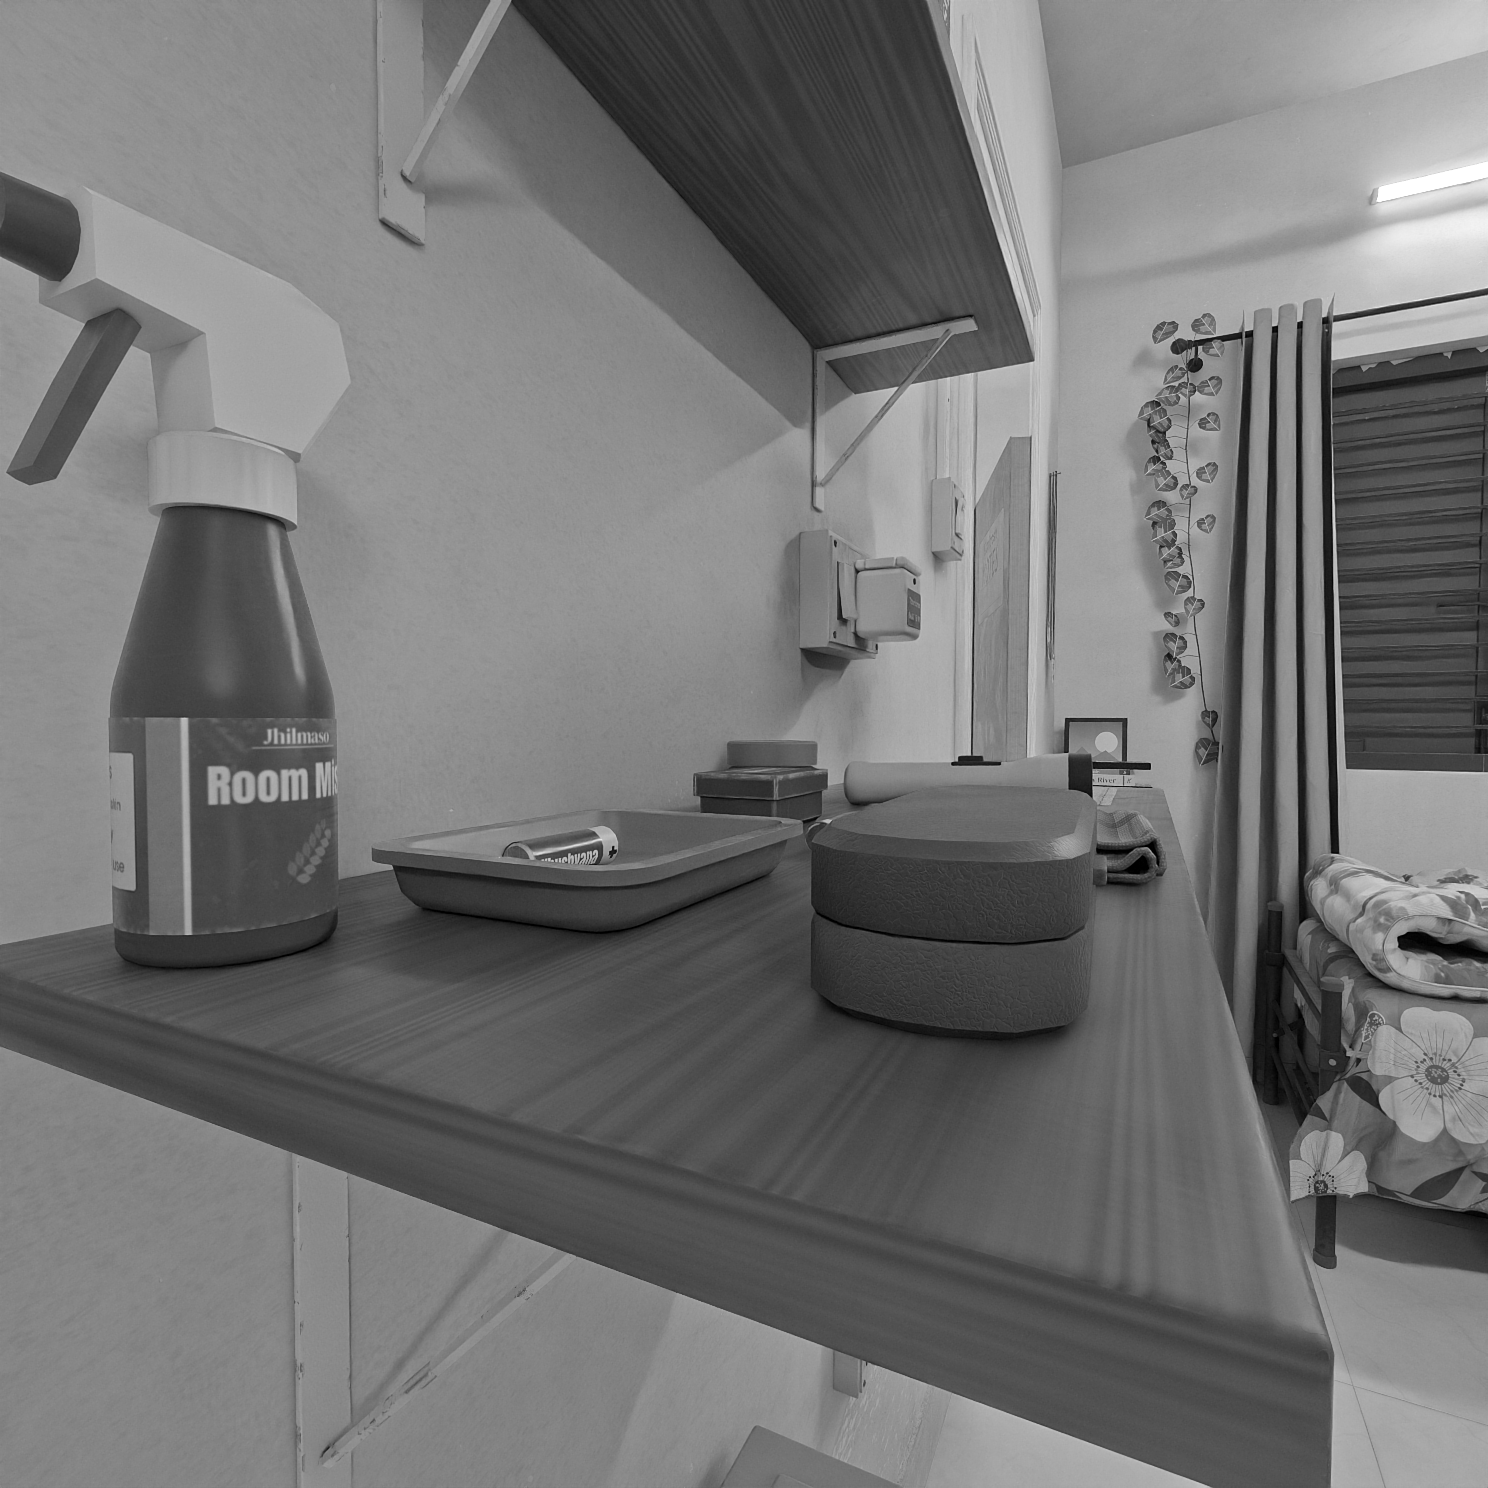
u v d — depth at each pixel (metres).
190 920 0.184
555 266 0.400
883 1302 0.094
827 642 0.677
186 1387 0.253
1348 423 2.396
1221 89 2.267
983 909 0.143
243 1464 0.269
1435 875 1.984
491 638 0.365
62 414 0.169
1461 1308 1.476
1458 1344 1.390
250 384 0.199
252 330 0.199
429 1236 0.339
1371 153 2.246
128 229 0.174
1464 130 2.157
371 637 0.308
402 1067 0.134
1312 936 2.057
